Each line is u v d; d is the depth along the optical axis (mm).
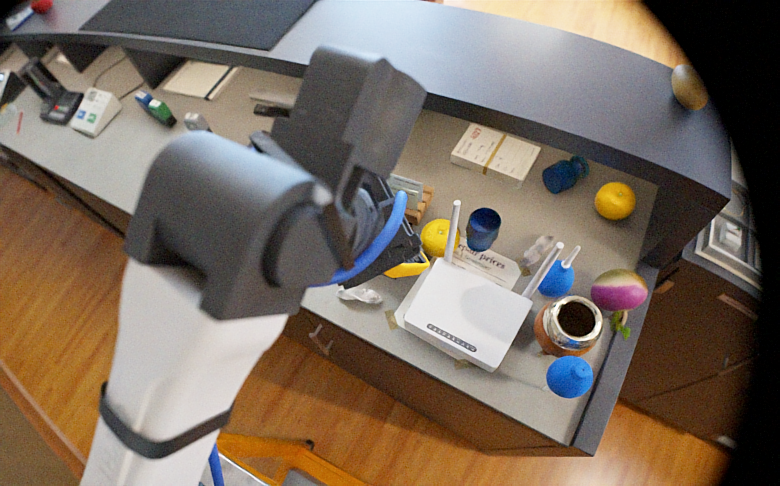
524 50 556
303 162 186
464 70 563
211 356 151
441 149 783
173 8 840
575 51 536
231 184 140
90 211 1569
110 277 1977
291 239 142
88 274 2022
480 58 567
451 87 554
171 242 158
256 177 140
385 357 728
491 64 557
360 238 220
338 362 1304
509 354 602
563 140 498
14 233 2330
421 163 779
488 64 558
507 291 605
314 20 696
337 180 178
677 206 514
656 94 477
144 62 1024
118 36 862
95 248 2086
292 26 702
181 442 176
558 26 2024
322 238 161
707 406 895
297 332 1189
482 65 560
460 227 705
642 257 592
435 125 811
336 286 713
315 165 183
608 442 1223
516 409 569
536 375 581
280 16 716
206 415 186
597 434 519
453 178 749
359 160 183
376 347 657
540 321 529
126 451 170
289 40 685
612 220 647
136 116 1062
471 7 2230
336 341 898
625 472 1174
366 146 193
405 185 692
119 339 172
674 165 432
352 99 171
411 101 191
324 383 1520
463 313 607
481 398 586
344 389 1495
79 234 2163
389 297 682
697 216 457
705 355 737
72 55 1203
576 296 502
